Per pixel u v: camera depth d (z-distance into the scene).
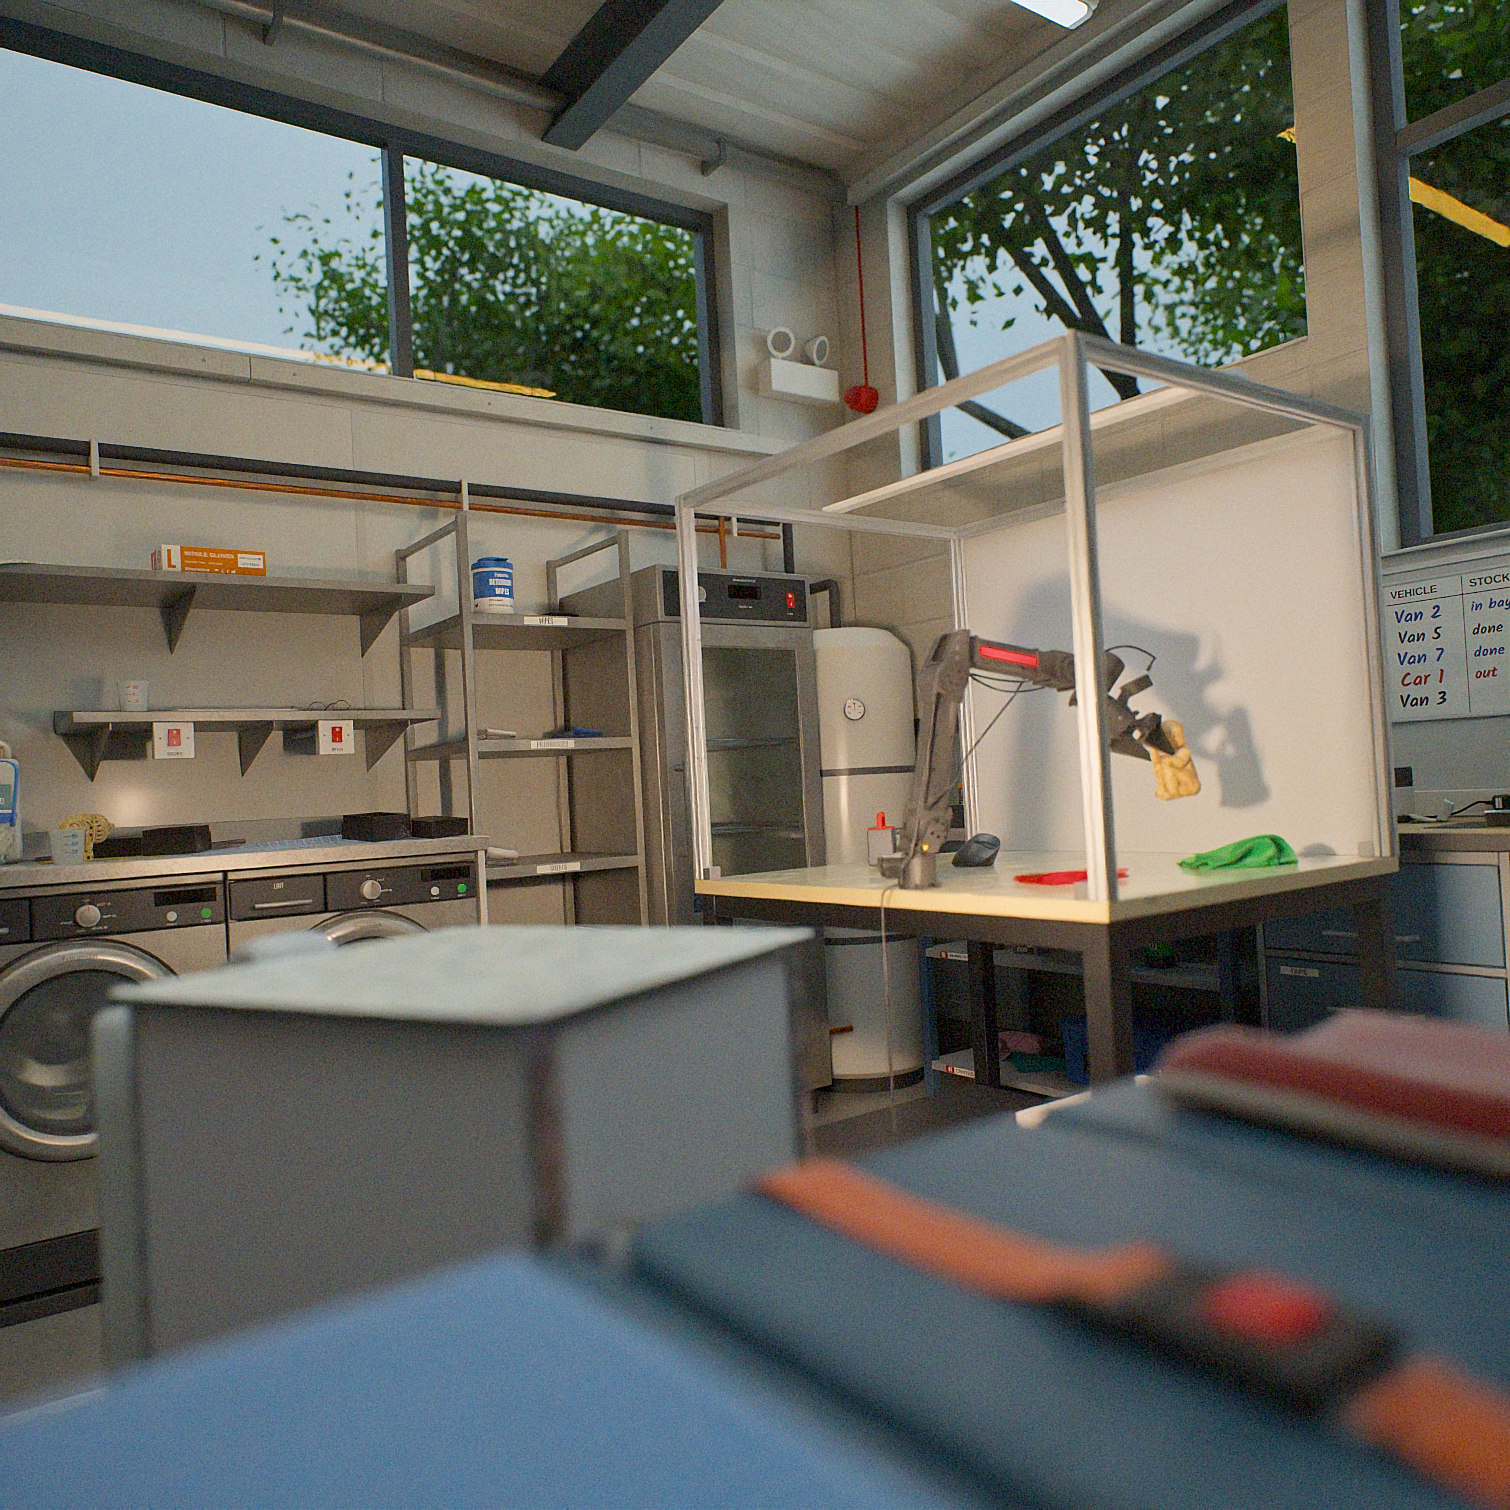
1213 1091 0.711
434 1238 0.828
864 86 4.085
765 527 4.375
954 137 4.059
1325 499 2.315
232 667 3.284
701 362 4.431
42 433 3.048
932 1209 0.592
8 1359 2.277
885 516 4.446
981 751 3.050
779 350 4.373
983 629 3.032
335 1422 0.415
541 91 3.790
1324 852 2.338
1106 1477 0.364
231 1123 0.930
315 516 3.433
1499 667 2.712
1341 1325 0.408
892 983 3.887
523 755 3.563
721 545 4.169
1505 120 6.791
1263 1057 0.696
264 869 2.744
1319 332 3.073
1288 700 2.388
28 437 2.983
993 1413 0.403
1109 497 2.680
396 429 3.583
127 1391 0.442
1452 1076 0.697
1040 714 2.893
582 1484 0.369
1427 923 2.329
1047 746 2.879
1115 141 7.830
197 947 2.656
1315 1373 0.379
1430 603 2.830
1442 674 2.813
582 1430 0.400
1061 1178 0.632
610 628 3.398
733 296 4.339
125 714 2.766
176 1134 0.962
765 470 2.320
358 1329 0.484
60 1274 2.478
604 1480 0.370
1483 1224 0.554
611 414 3.964
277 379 3.349
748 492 4.338
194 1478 0.385
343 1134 0.870
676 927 3.331
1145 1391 0.412
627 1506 0.356
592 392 11.888
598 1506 0.358
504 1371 0.444
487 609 3.237
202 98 3.461
